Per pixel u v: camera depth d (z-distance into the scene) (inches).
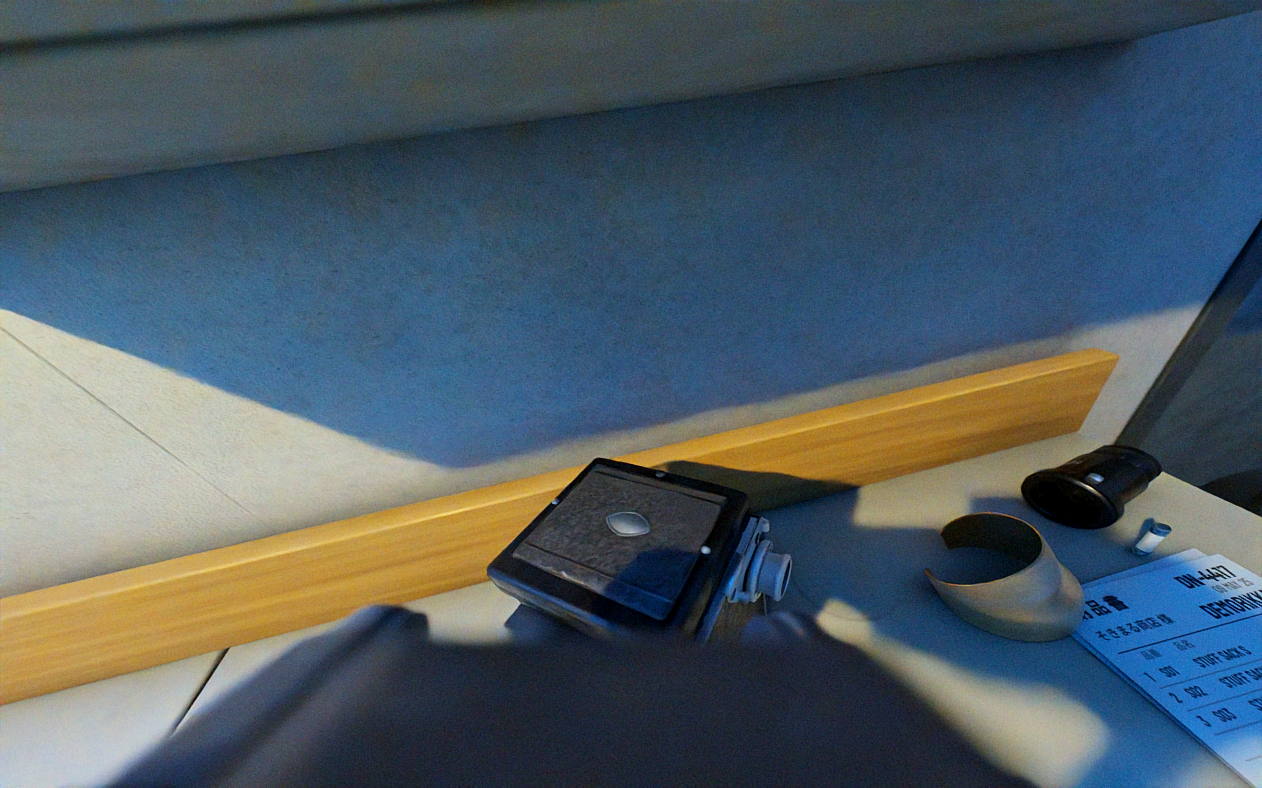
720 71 4.76
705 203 7.79
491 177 6.83
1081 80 7.98
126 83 2.43
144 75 2.35
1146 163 9.34
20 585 9.35
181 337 7.20
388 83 3.23
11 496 8.15
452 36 2.47
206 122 3.57
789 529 11.23
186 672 9.92
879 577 9.69
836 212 8.44
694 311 9.04
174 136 3.90
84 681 9.89
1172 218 10.42
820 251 8.86
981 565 9.61
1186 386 24.82
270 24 2.12
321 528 9.44
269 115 3.66
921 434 11.37
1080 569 9.22
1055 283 10.83
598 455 10.85
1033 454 12.45
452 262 7.44
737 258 8.55
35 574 9.27
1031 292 10.83
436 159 6.54
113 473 8.33
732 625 6.30
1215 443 30.05
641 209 7.61
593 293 8.32
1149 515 10.16
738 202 7.91
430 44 2.54
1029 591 7.64
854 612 9.06
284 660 2.24
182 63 2.26
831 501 11.89
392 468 9.70
